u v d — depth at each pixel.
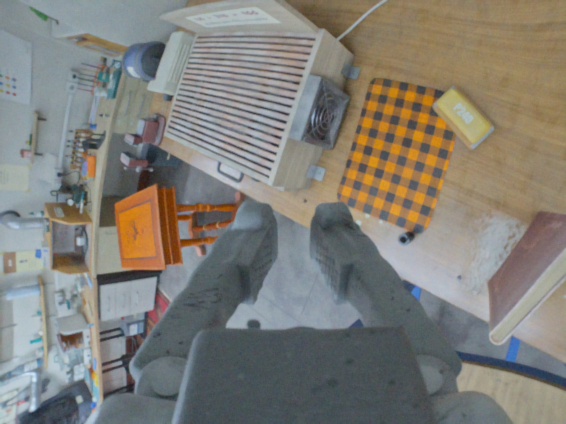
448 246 0.499
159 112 1.029
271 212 0.137
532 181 0.405
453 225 0.493
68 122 1.906
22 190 1.795
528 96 0.398
